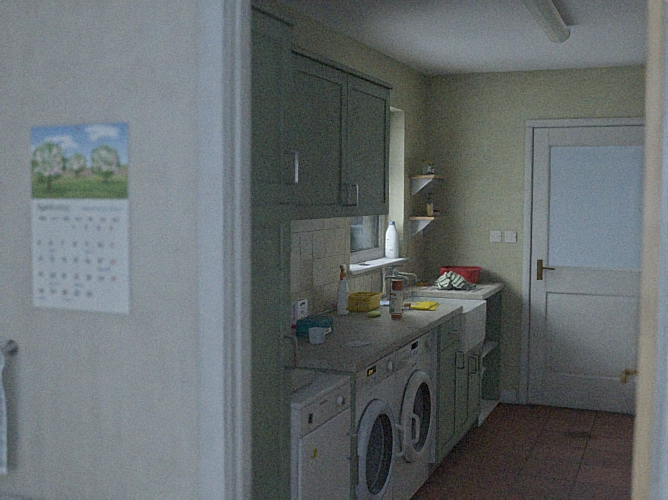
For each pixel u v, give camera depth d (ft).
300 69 10.375
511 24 13.496
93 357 6.290
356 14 12.867
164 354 6.014
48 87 6.311
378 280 16.554
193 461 5.969
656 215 4.893
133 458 6.194
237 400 5.889
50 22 6.266
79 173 6.214
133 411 6.165
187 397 5.955
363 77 12.379
